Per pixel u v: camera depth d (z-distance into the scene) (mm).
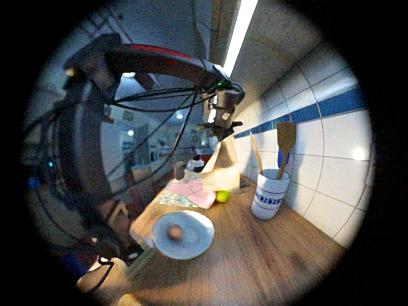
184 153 5068
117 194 60
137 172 1074
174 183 522
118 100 68
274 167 231
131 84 807
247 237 89
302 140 81
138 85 943
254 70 103
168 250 65
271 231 69
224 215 205
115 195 55
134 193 1533
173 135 5060
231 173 310
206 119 728
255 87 188
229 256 55
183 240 110
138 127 2201
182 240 110
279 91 110
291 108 93
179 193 375
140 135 2219
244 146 548
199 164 838
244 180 461
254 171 411
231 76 169
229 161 302
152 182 1279
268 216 112
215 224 170
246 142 510
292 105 84
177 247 85
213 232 108
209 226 133
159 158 2999
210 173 384
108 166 727
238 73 144
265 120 261
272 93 149
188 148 5064
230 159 294
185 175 702
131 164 2265
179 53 54
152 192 1259
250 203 227
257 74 114
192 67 81
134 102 1509
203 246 80
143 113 2351
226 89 137
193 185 485
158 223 131
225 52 66
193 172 794
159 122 3845
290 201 103
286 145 84
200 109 2961
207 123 220
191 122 4690
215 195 315
